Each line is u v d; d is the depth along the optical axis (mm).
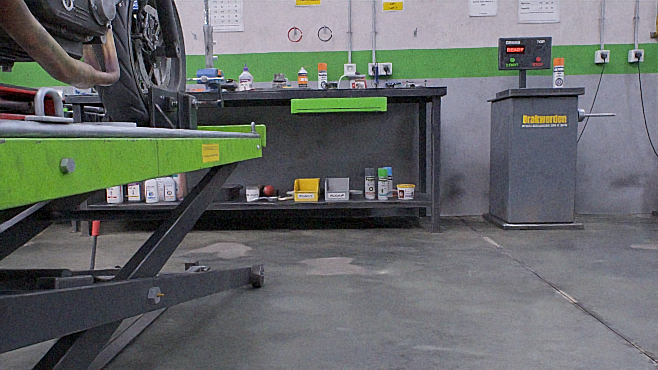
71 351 789
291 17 3599
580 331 1485
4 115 747
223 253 2603
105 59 1256
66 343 799
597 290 1871
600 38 3525
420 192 3527
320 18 3593
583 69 3563
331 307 1738
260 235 3076
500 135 3273
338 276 2127
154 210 1403
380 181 3135
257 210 3759
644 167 3621
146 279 977
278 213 3756
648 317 1588
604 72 3560
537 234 2946
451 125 3639
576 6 3519
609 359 1297
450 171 3675
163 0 1565
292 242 2849
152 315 1668
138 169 825
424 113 3539
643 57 3540
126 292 887
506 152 3153
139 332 1522
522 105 3050
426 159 3575
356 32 3594
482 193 3684
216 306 1771
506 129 3146
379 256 2473
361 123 3662
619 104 3580
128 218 1403
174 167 995
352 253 2548
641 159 3616
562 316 1610
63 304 693
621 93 3571
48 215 1409
